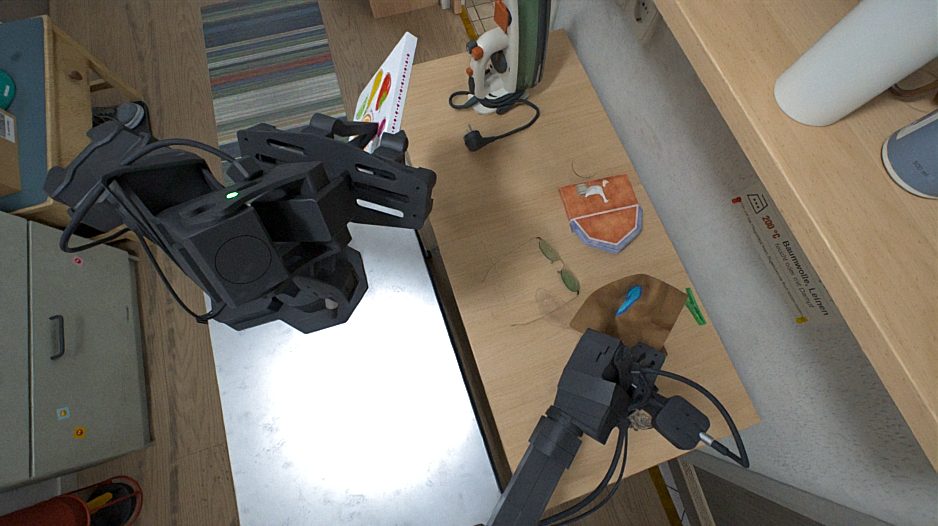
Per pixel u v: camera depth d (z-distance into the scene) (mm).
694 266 694
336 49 1897
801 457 588
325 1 1983
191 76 1827
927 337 226
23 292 1078
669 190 696
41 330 1094
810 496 583
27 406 1002
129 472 1345
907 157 243
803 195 251
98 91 1788
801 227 255
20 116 1222
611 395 384
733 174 549
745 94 273
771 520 925
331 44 1905
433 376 731
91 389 1183
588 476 594
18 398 988
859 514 512
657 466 1395
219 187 212
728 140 539
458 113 778
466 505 670
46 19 1375
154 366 1448
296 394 714
